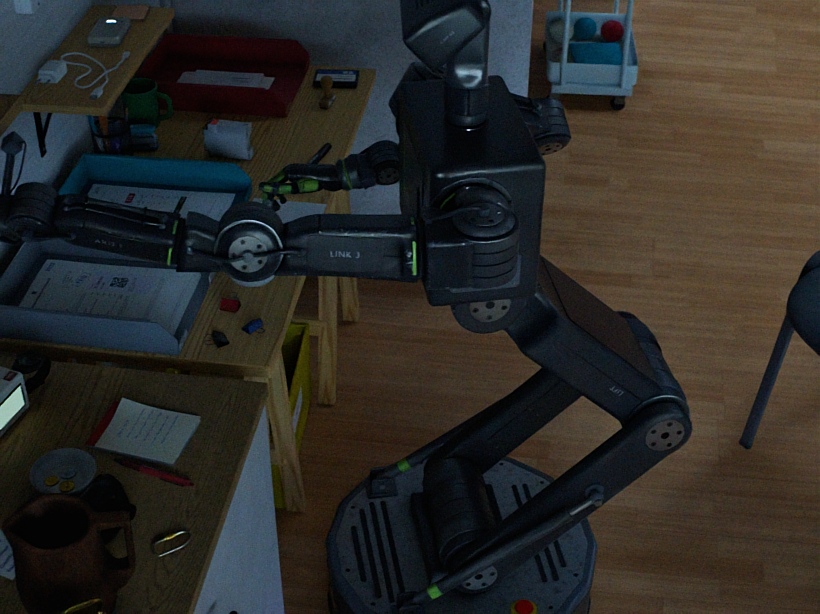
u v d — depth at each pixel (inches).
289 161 104.71
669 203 152.42
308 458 117.78
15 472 74.75
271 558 87.91
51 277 91.41
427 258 67.86
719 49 186.17
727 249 144.73
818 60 183.77
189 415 78.50
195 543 70.42
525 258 74.75
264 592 86.47
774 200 153.08
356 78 115.11
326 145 105.43
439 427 121.14
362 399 124.34
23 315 84.72
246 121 110.12
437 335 132.28
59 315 84.18
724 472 116.09
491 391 125.26
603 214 150.46
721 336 132.05
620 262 142.66
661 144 163.65
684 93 174.92
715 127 167.34
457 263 68.15
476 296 75.82
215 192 100.42
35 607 62.68
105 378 81.67
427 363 128.68
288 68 117.81
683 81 177.80
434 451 98.77
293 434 104.16
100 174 101.90
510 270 69.36
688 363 128.58
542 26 191.92
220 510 72.45
